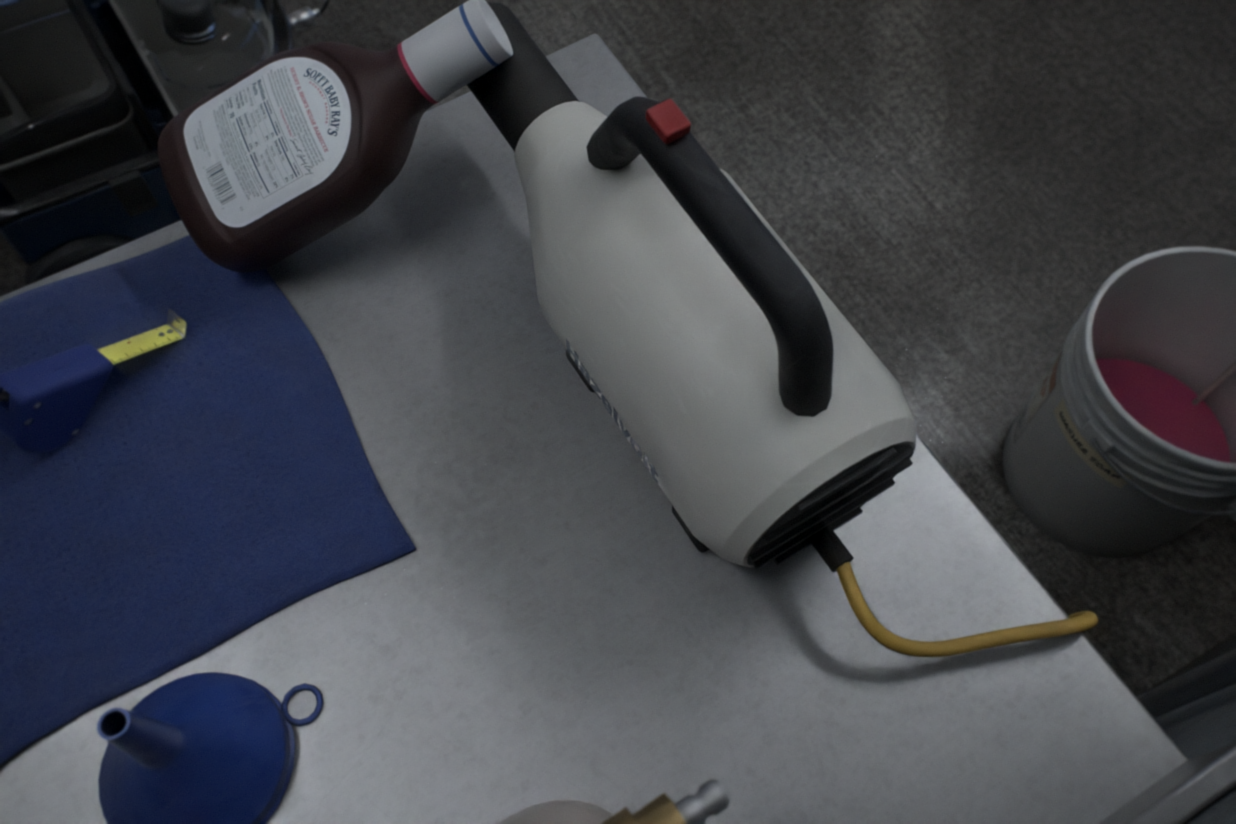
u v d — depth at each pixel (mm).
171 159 747
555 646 682
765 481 585
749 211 561
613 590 697
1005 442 1725
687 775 651
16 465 727
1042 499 1613
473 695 669
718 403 597
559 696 669
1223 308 1519
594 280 641
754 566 646
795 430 582
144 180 1638
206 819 610
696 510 616
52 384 694
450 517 717
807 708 668
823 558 665
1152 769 657
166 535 708
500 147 844
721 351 603
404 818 640
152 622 684
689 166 569
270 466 728
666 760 654
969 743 661
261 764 627
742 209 559
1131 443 1368
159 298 780
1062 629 672
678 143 576
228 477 725
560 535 712
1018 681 677
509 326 778
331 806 642
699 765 653
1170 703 1021
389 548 704
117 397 748
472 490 725
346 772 650
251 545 705
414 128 744
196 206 738
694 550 709
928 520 720
